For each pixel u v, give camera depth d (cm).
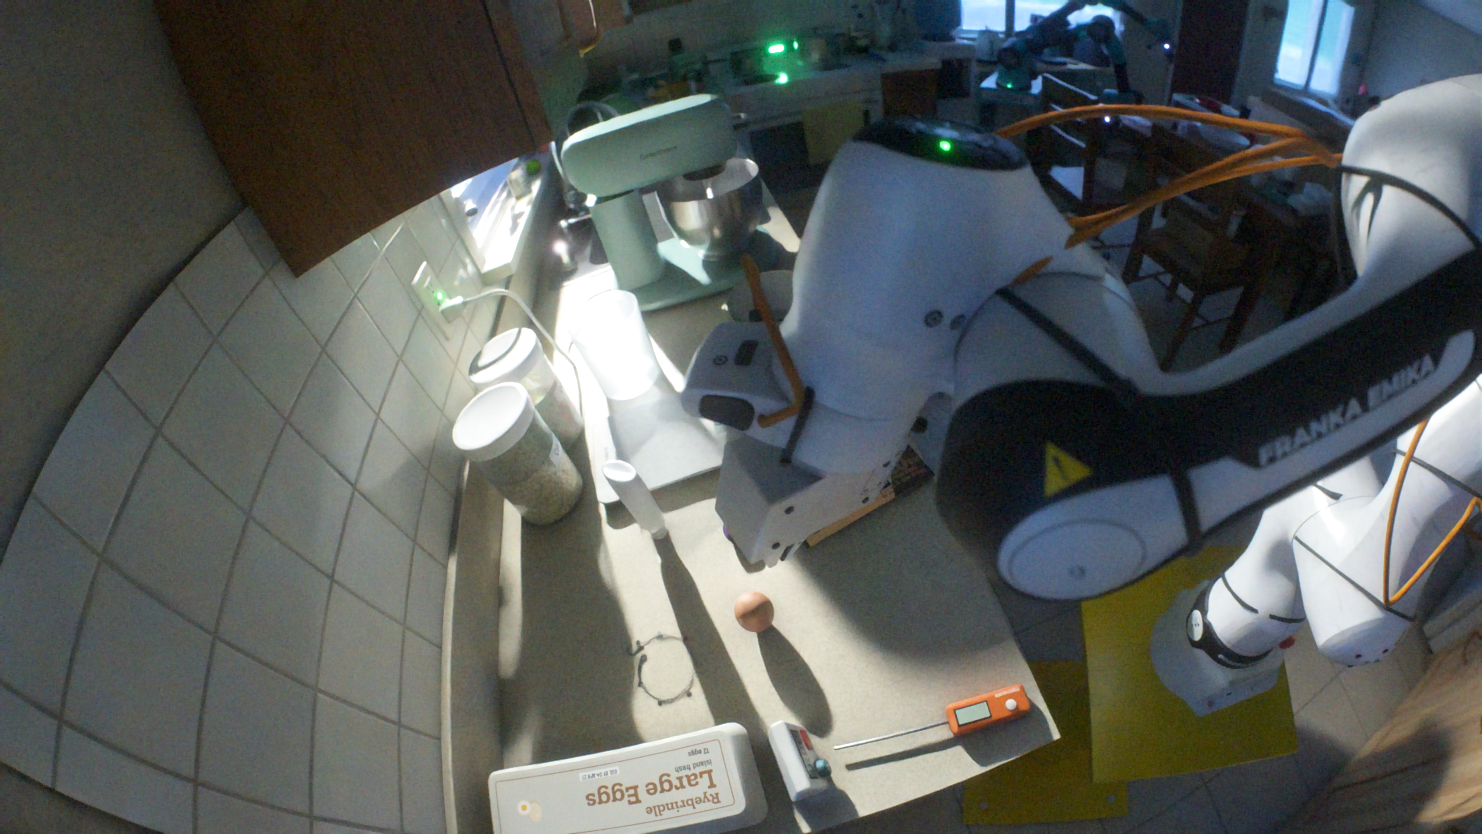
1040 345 18.0
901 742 49.4
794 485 31.3
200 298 22.3
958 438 18.3
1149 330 212.6
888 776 47.4
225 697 19.3
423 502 54.1
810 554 63.5
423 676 44.0
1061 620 143.3
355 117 28.1
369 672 36.2
